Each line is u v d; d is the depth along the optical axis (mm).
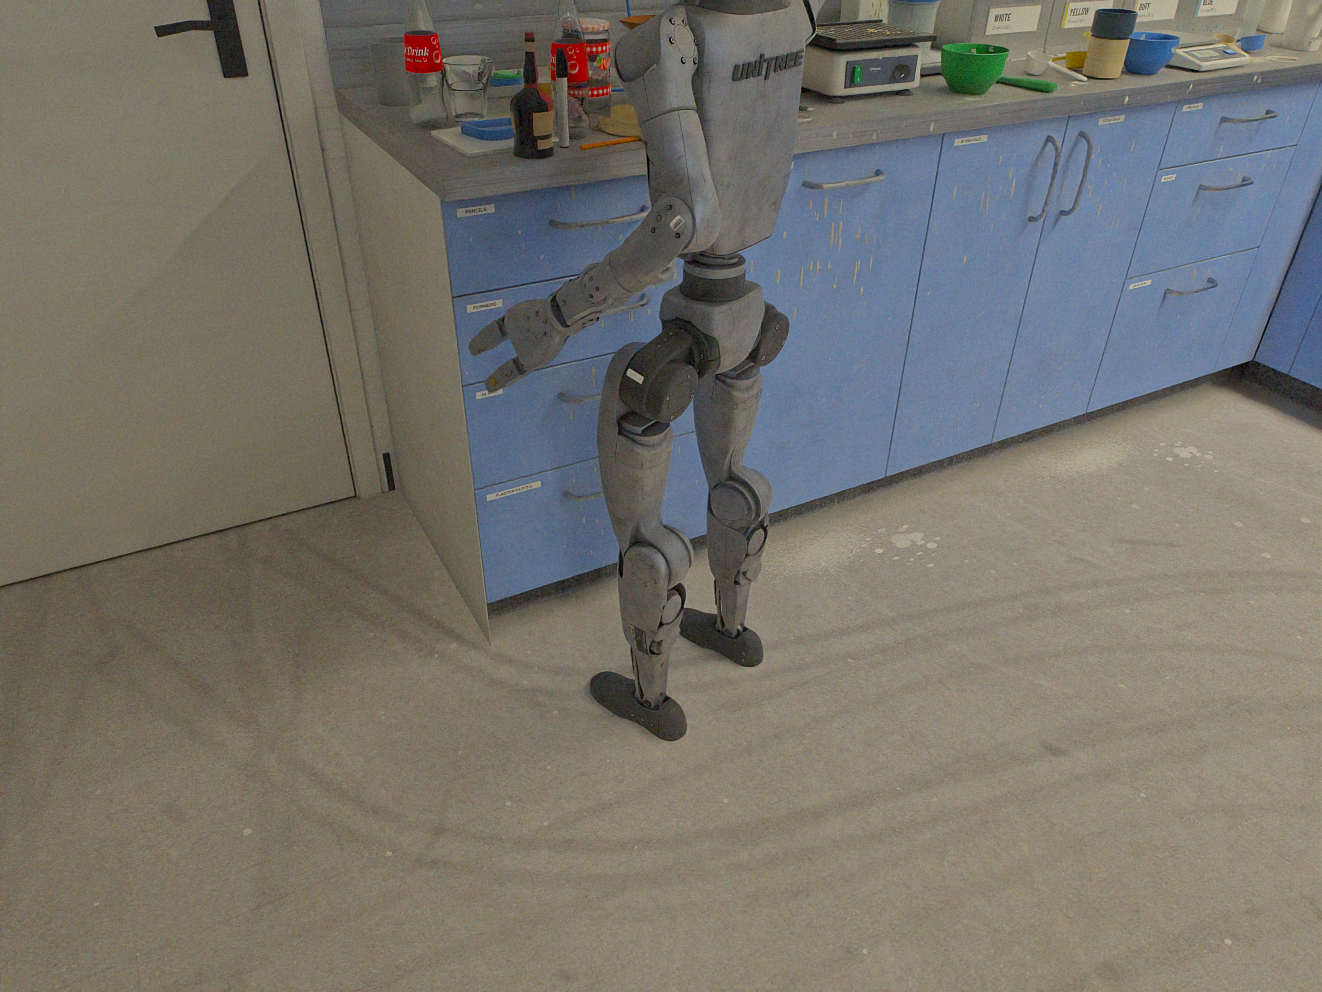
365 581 2011
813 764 1622
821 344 1876
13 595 1960
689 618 1884
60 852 1463
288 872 1439
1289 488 2352
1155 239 2219
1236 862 1474
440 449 1791
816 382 1921
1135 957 1344
